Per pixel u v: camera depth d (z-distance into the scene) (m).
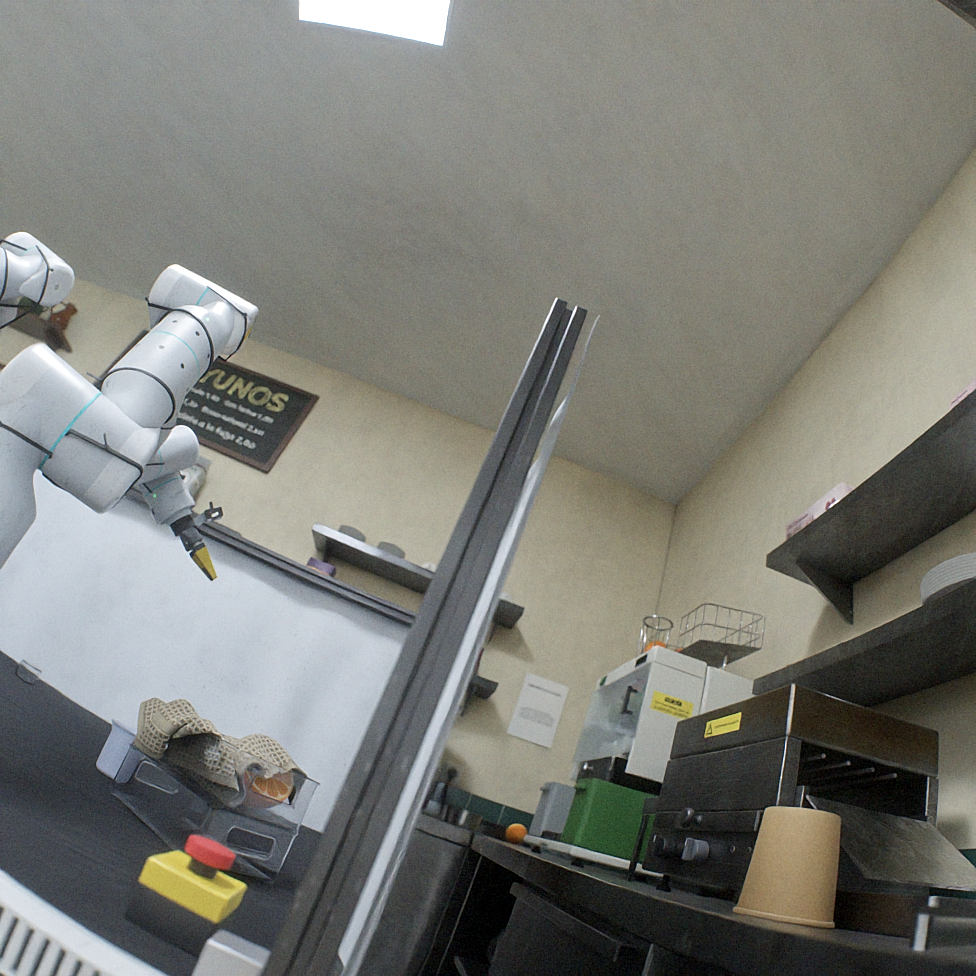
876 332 1.587
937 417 1.177
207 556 1.164
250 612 1.641
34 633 1.455
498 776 2.222
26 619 1.461
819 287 1.822
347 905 0.296
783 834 0.498
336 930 0.286
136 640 1.517
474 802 2.145
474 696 2.388
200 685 1.496
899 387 1.382
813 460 1.771
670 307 2.152
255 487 2.708
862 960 0.240
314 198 2.255
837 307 1.843
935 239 1.342
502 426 0.513
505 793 2.188
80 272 3.192
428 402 3.152
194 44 1.728
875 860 0.489
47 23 1.693
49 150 2.357
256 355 3.140
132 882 0.370
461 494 2.909
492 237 2.168
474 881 1.443
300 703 1.531
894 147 1.320
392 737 0.367
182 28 1.672
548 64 1.530
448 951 1.319
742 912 0.468
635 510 3.058
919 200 1.403
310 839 1.145
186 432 1.137
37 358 0.505
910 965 0.207
